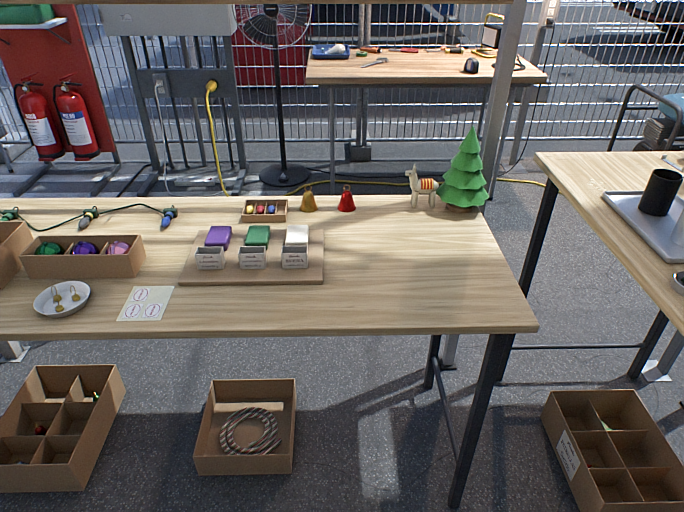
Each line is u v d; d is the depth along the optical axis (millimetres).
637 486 1405
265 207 1224
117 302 945
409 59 2607
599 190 1103
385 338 1901
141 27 2483
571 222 2628
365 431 1557
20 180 3028
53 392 1678
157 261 1058
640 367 1703
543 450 1503
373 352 1839
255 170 3157
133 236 1038
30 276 1001
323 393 1681
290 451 1412
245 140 3199
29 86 2752
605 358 1817
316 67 2463
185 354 1829
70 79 2832
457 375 1748
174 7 2433
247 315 915
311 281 987
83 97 2894
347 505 1361
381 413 1613
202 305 938
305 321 902
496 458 1480
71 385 1660
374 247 1104
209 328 886
